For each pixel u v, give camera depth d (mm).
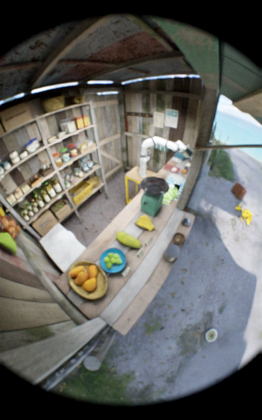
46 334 268
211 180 3052
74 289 764
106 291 804
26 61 340
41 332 259
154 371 735
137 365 820
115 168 3019
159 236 1078
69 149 1767
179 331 1086
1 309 202
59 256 1301
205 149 693
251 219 2051
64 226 2333
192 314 1215
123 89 1750
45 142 1126
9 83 486
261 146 404
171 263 911
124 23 232
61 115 1332
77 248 1368
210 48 75
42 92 883
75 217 2464
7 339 132
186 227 1112
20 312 267
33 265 740
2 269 381
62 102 1019
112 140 2477
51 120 1263
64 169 1880
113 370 776
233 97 286
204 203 2512
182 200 1167
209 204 2484
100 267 929
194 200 1327
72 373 696
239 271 1458
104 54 594
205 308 1229
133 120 2194
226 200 2534
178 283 1557
